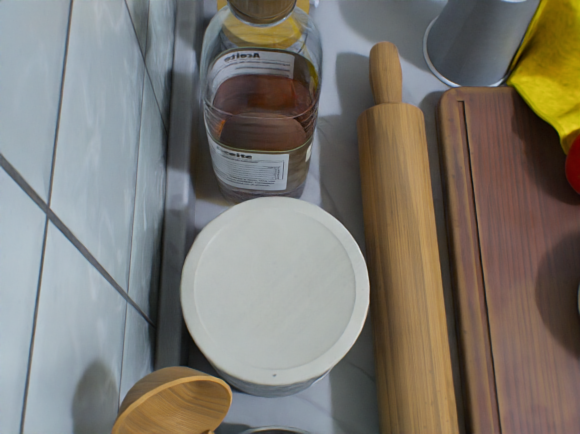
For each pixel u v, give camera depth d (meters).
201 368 0.540
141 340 0.431
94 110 0.308
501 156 0.588
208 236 0.441
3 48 0.201
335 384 0.541
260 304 0.429
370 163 0.553
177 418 0.306
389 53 0.591
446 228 0.579
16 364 0.215
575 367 0.533
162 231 0.514
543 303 0.548
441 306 0.517
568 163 0.562
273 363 0.418
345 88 0.626
